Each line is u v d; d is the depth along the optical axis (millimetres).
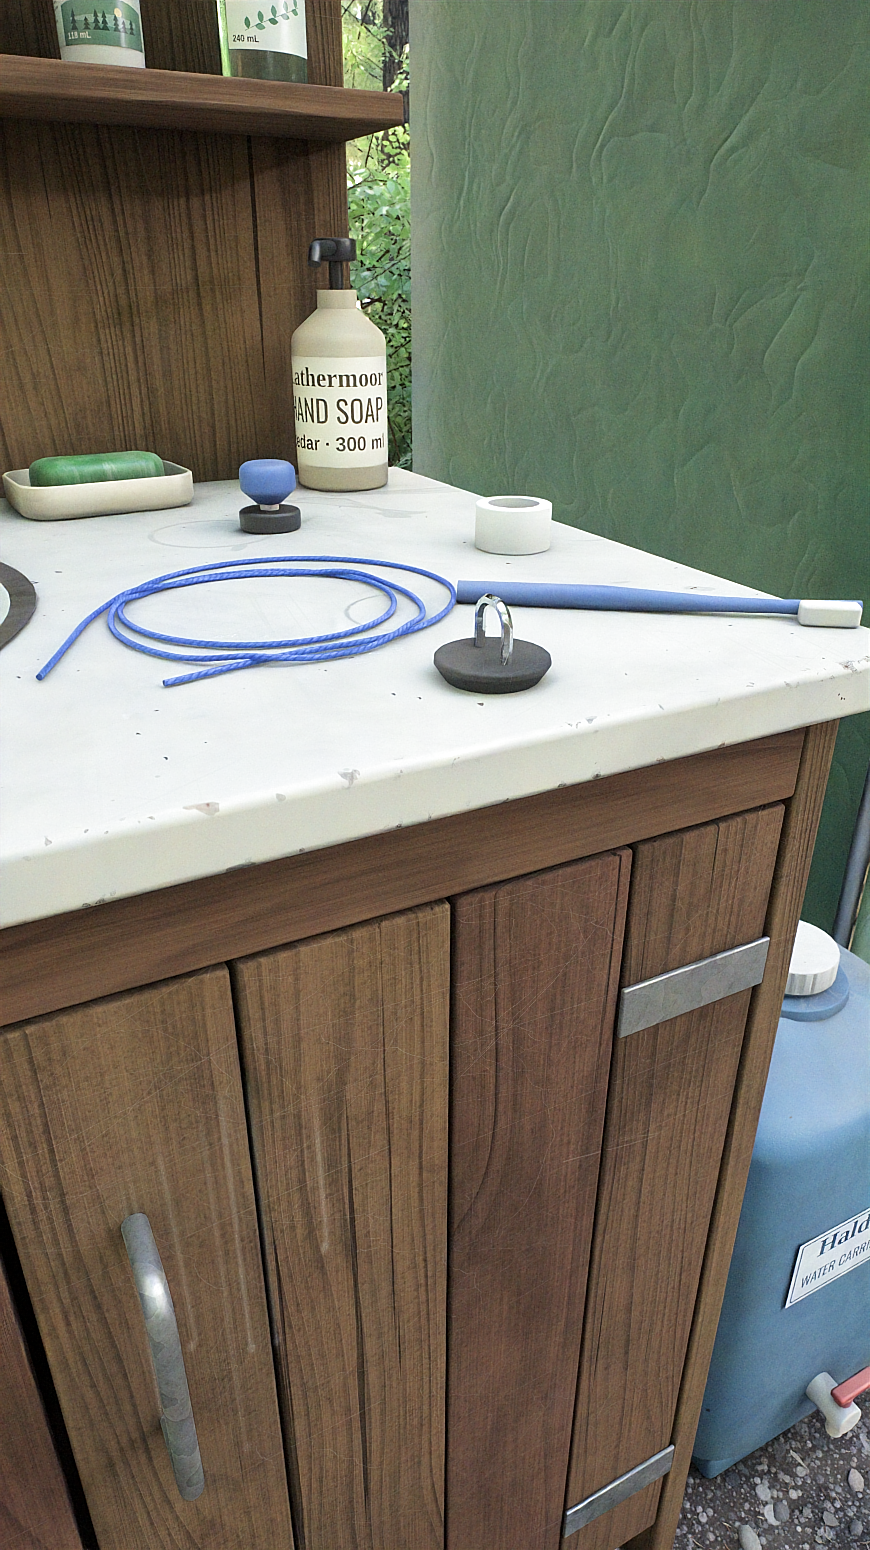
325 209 728
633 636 429
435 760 320
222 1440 446
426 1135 429
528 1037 435
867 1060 783
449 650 384
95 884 279
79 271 670
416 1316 479
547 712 352
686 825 428
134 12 574
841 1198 780
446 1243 468
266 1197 397
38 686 372
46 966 310
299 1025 369
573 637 428
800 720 397
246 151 689
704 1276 607
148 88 567
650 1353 611
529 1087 449
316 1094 388
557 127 1215
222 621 445
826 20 866
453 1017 409
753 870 464
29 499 622
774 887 481
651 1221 548
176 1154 366
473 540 590
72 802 289
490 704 358
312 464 720
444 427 1604
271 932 346
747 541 1075
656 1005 465
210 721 343
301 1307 435
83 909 308
